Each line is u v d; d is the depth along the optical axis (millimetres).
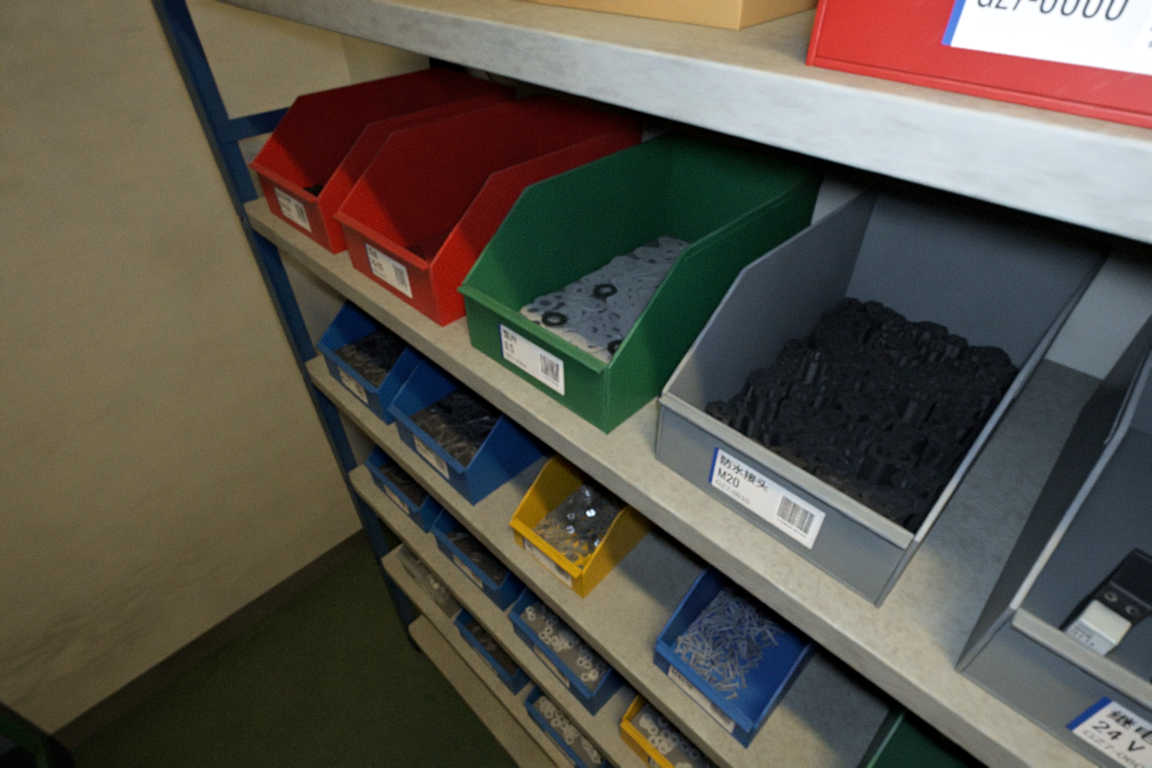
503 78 1022
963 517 467
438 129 774
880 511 431
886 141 238
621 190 708
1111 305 575
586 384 524
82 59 1046
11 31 971
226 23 1169
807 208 640
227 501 1652
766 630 719
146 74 1117
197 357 1418
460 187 840
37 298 1150
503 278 631
